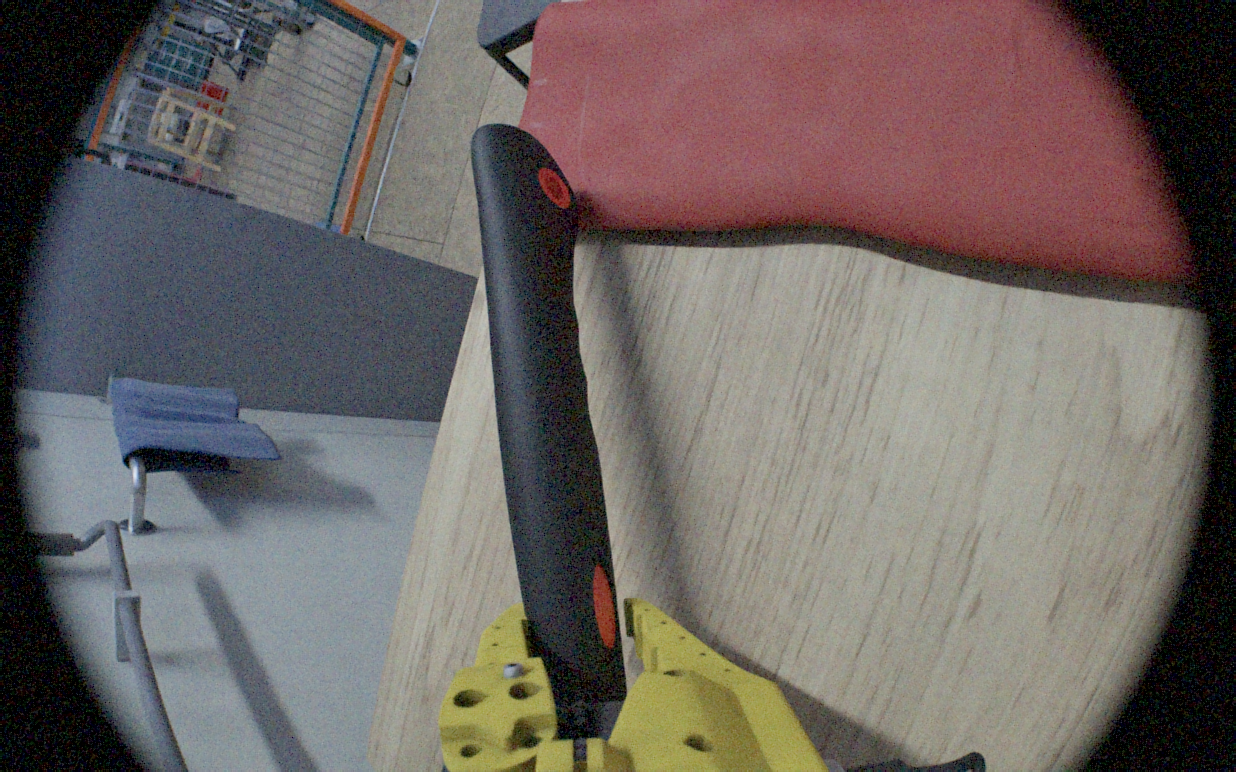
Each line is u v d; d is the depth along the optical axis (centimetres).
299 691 44.9
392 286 133.4
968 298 14.3
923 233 14.1
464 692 9.2
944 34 13.7
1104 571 11.6
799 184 16.2
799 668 16.3
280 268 112.0
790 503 17.1
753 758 8.0
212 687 41.2
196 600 51.1
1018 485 13.2
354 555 71.4
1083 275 12.5
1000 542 13.3
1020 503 13.1
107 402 89.5
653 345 21.0
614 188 21.0
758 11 17.6
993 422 13.7
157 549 56.4
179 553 57.4
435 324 146.0
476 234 172.6
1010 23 12.4
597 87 23.1
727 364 18.9
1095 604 11.6
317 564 66.2
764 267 18.4
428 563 29.1
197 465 71.9
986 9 12.9
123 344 92.7
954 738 13.3
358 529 78.9
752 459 18.0
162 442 63.3
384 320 134.5
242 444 72.6
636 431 21.1
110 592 46.2
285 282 113.7
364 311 129.8
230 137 435.2
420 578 29.5
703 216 18.6
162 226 92.3
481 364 27.8
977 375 14.1
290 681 45.6
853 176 15.2
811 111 16.2
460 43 194.4
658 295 21.1
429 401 151.9
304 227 113.2
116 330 91.0
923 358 15.0
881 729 14.5
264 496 78.8
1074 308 12.6
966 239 13.3
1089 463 12.1
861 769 9.8
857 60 15.3
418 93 210.3
